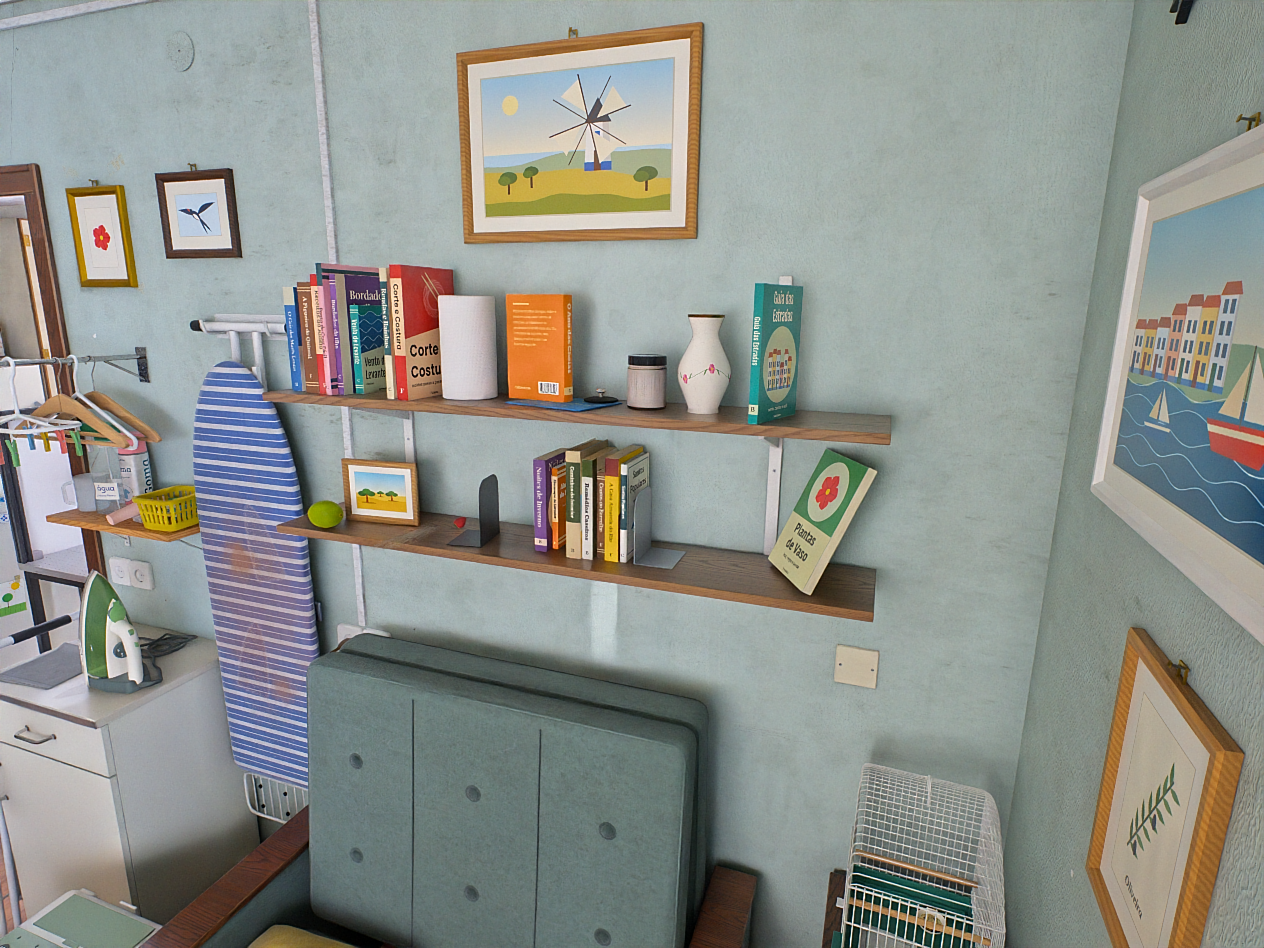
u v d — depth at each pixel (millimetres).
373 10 1436
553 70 1326
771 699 1449
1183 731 646
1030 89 1087
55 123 1803
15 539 2979
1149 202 861
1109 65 1047
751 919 1578
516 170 1393
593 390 1443
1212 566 622
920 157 1156
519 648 1643
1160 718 697
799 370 1293
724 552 1385
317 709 1514
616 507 1303
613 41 1271
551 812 1340
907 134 1156
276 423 1640
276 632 1785
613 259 1371
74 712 1638
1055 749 1073
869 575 1273
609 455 1374
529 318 1332
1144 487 796
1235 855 558
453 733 1398
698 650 1484
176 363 1832
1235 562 584
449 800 1420
